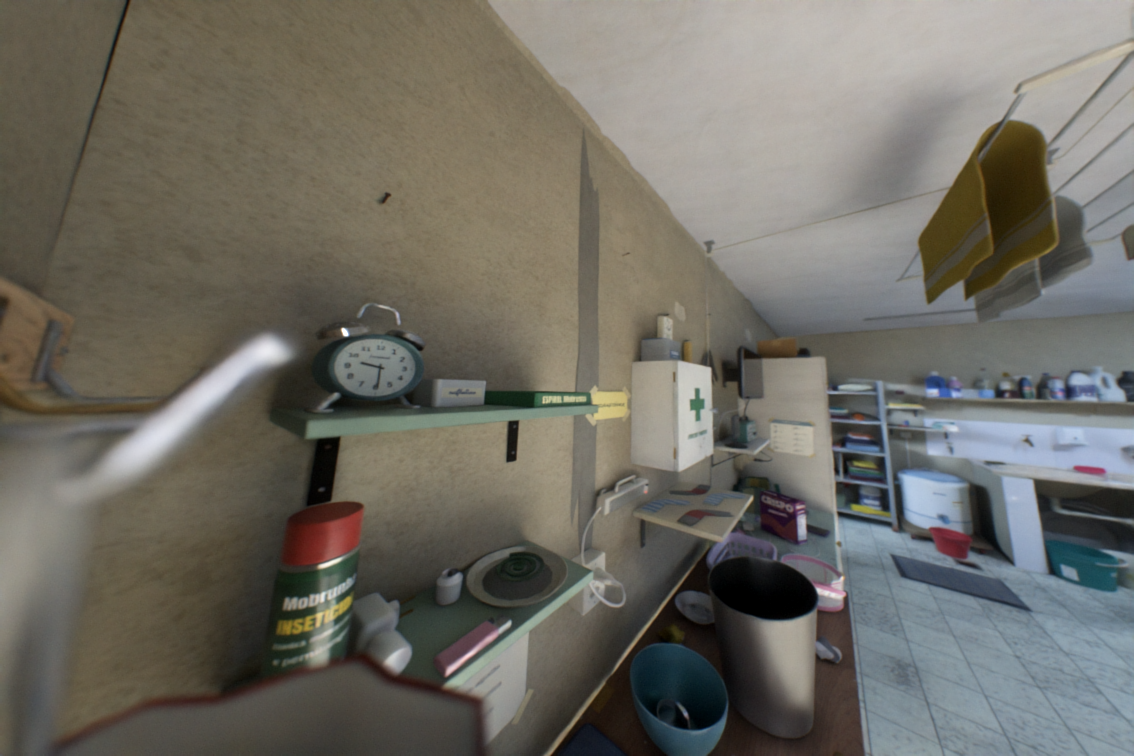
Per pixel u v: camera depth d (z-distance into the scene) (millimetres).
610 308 829
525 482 564
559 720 594
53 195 214
